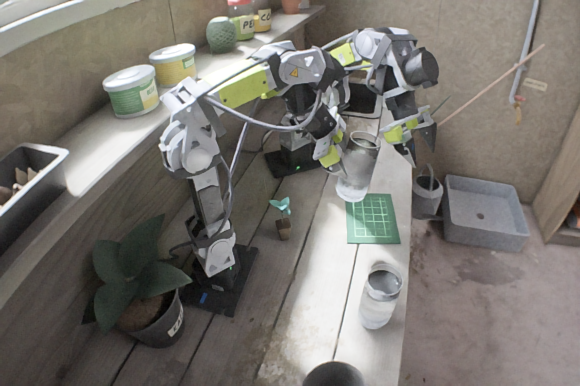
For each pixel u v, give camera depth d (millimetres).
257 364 510
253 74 429
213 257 561
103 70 518
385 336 549
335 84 551
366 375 491
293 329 568
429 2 1475
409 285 1601
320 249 722
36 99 391
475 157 1965
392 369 497
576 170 1488
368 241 732
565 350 1181
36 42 364
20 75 351
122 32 540
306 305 609
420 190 1874
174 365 501
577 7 1187
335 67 529
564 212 1567
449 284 1587
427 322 1423
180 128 433
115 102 460
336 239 745
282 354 526
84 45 459
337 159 521
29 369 369
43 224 286
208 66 663
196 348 537
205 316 586
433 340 1344
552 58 1413
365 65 549
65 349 457
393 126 550
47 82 404
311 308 603
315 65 481
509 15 1369
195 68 605
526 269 1612
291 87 508
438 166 2096
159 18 634
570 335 1238
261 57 443
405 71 525
